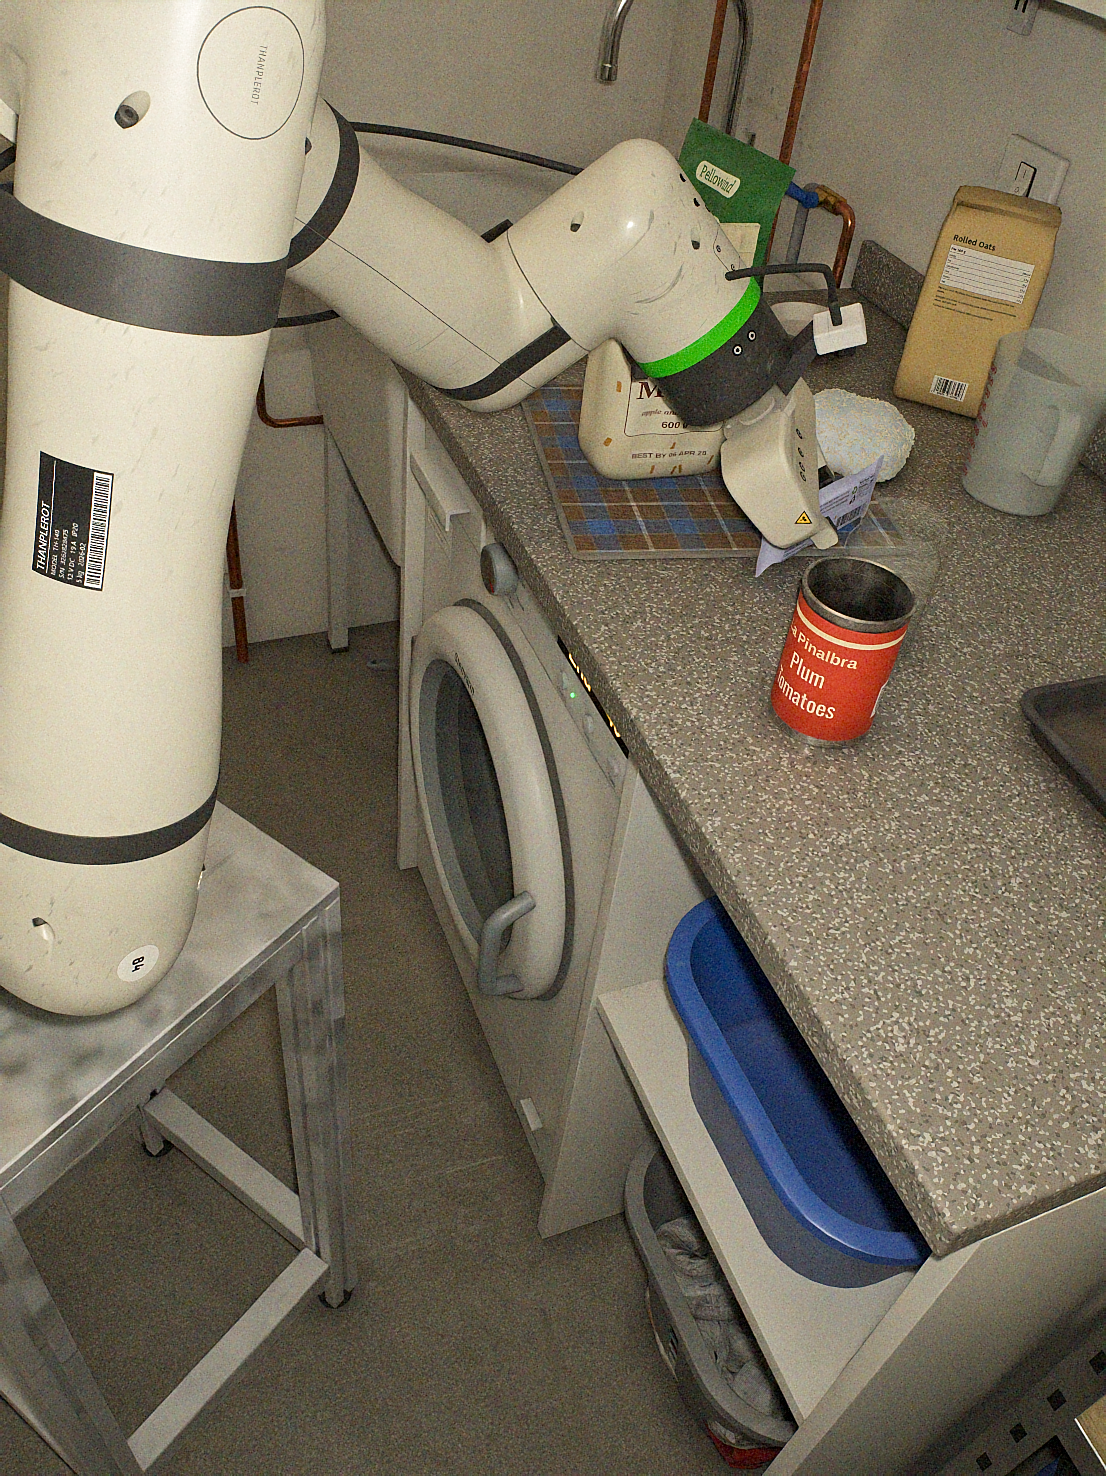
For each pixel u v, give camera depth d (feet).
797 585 3.147
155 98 1.259
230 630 7.238
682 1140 3.285
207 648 1.748
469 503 4.056
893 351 4.365
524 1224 4.798
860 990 2.183
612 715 2.801
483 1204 4.844
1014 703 2.866
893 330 4.516
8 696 1.656
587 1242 4.767
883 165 4.556
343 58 5.339
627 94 5.935
